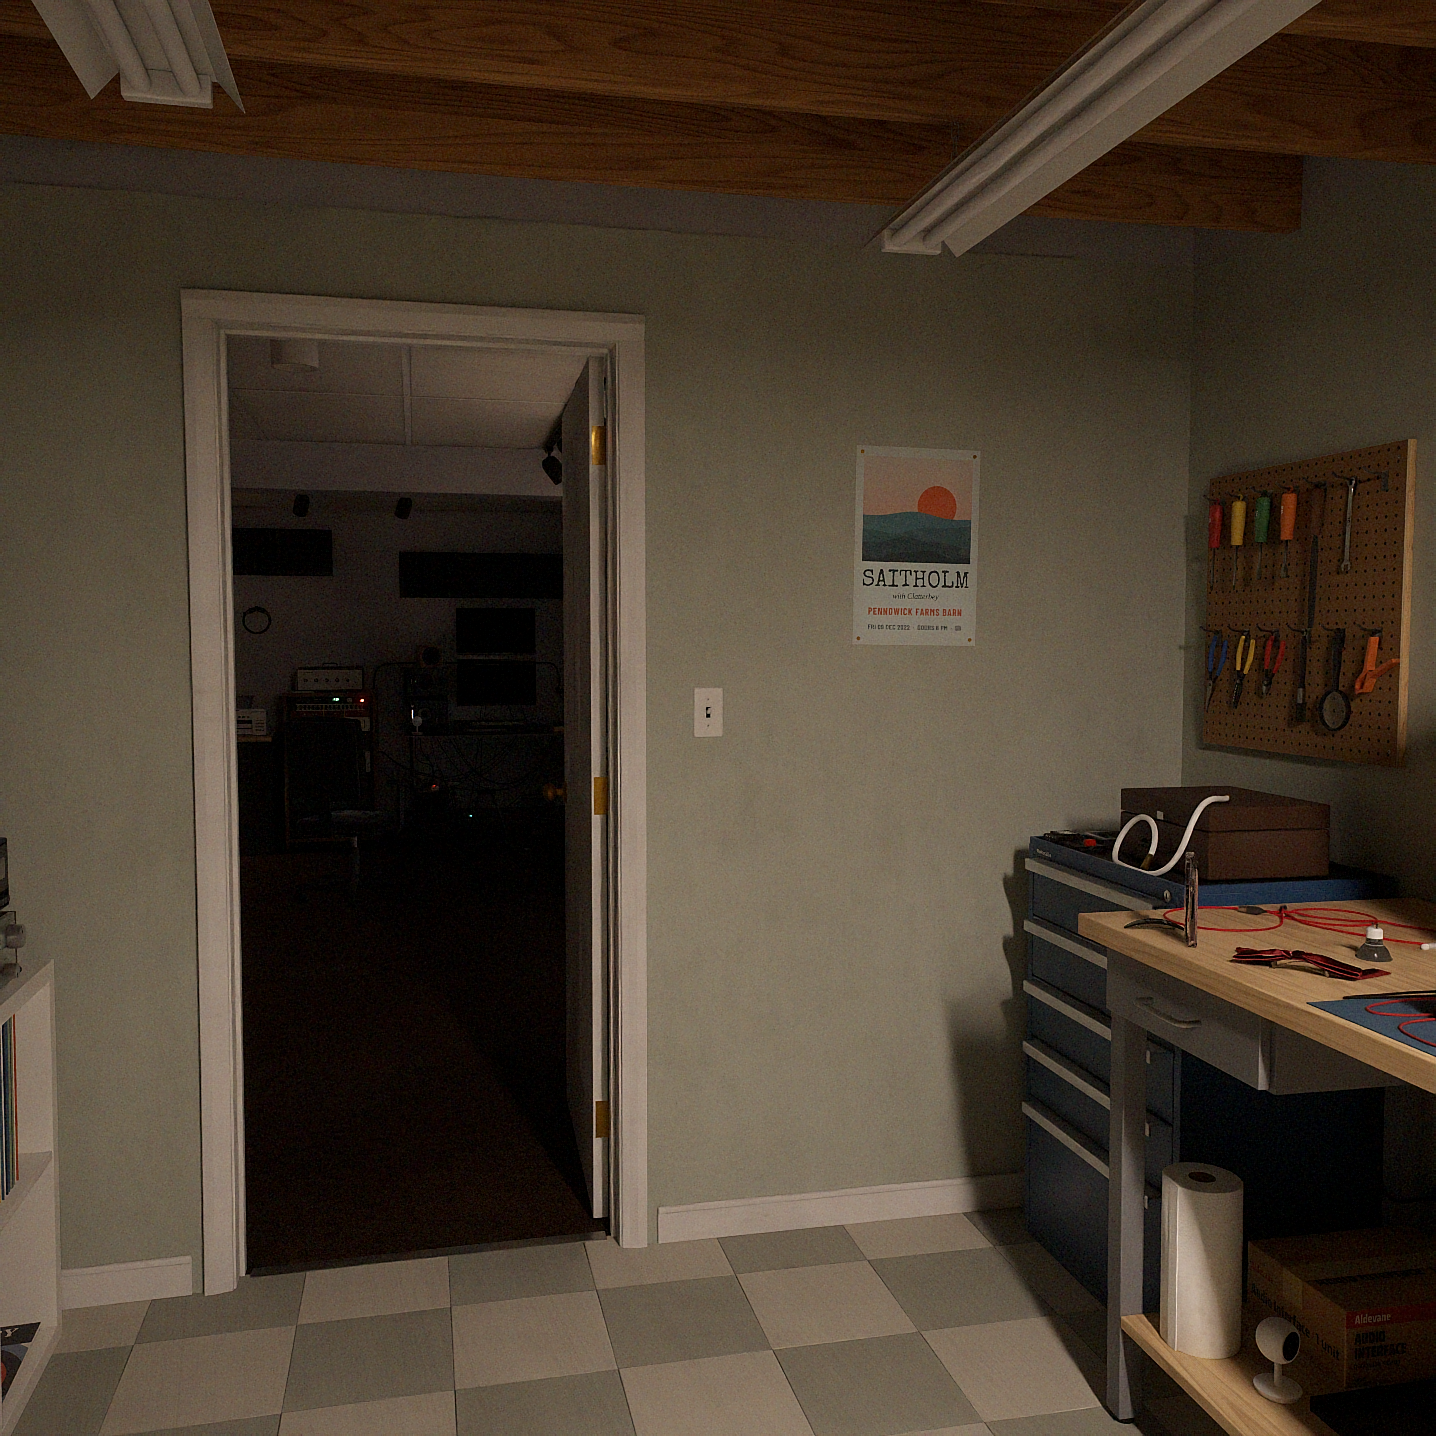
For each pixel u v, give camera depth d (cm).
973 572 307.0
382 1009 486.7
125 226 262.8
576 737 342.3
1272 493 283.4
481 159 239.7
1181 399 316.2
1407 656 248.5
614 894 298.1
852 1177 309.7
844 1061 307.5
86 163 261.2
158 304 265.0
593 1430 230.0
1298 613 275.9
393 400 476.3
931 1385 243.7
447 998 501.2
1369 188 257.9
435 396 467.1
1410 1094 240.6
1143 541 316.3
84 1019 270.1
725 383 291.4
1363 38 189.8
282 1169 341.7
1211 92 226.5
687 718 294.1
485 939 598.2
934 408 302.5
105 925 269.9
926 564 304.3
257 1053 436.2
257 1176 337.4
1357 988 183.1
